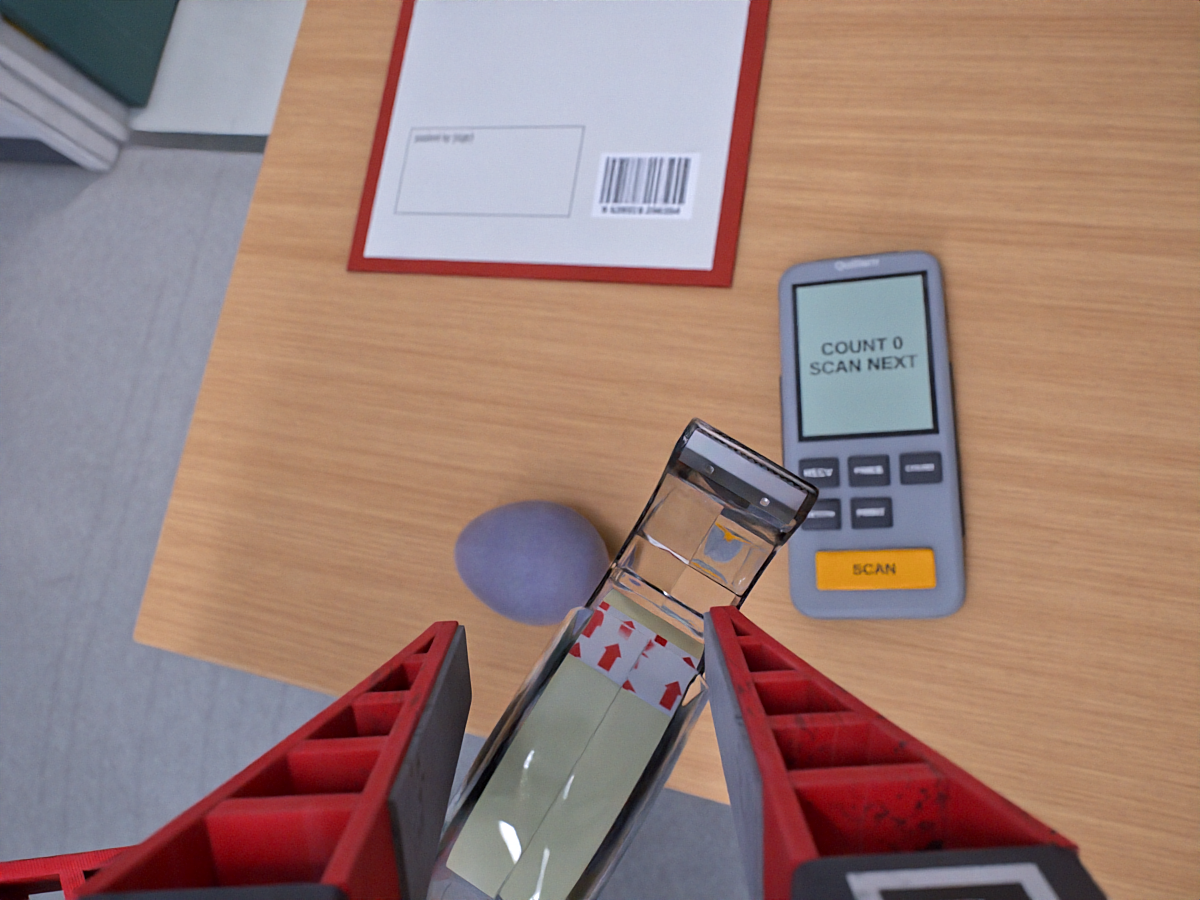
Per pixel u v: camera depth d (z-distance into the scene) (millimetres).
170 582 533
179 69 1847
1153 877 370
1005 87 450
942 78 460
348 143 557
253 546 521
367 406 518
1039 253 430
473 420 497
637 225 487
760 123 483
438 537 490
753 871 104
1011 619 403
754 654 135
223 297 1702
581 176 502
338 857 89
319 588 504
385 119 549
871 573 401
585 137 506
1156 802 375
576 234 496
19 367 1814
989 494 416
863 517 407
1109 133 431
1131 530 397
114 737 1585
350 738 113
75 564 1681
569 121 511
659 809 1304
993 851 84
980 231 440
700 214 478
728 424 457
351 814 98
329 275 543
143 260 1776
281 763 109
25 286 1852
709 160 483
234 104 1787
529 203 508
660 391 470
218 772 1515
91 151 1794
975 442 422
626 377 477
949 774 97
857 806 98
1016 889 79
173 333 1720
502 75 530
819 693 119
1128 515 398
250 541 523
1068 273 425
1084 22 445
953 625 410
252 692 1525
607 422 475
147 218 1794
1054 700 393
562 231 499
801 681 122
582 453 476
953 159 450
